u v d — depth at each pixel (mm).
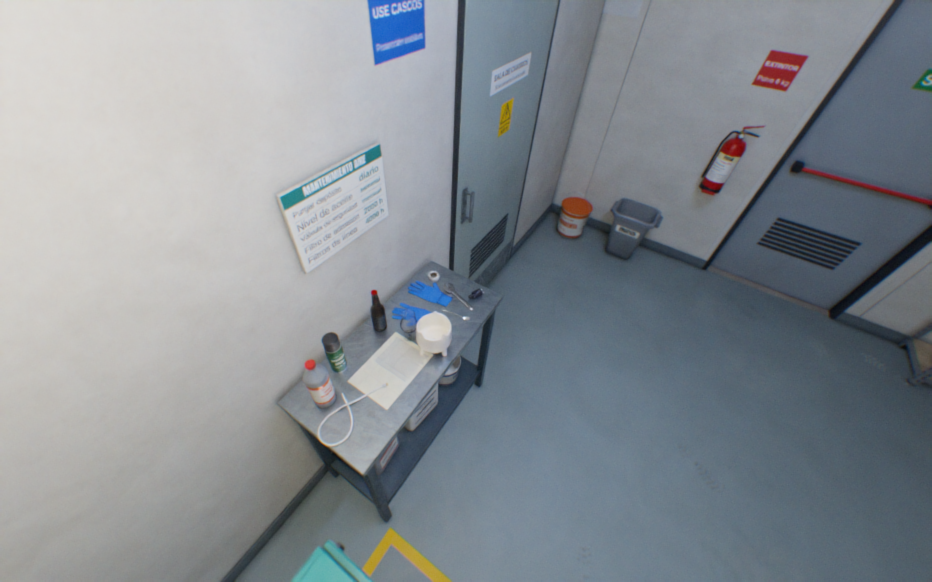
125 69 662
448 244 2122
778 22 2198
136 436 986
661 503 1983
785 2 2137
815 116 2335
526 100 2150
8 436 748
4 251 632
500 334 2723
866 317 2829
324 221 1205
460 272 2429
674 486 2044
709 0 2306
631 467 2106
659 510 1959
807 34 2161
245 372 1219
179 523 1258
